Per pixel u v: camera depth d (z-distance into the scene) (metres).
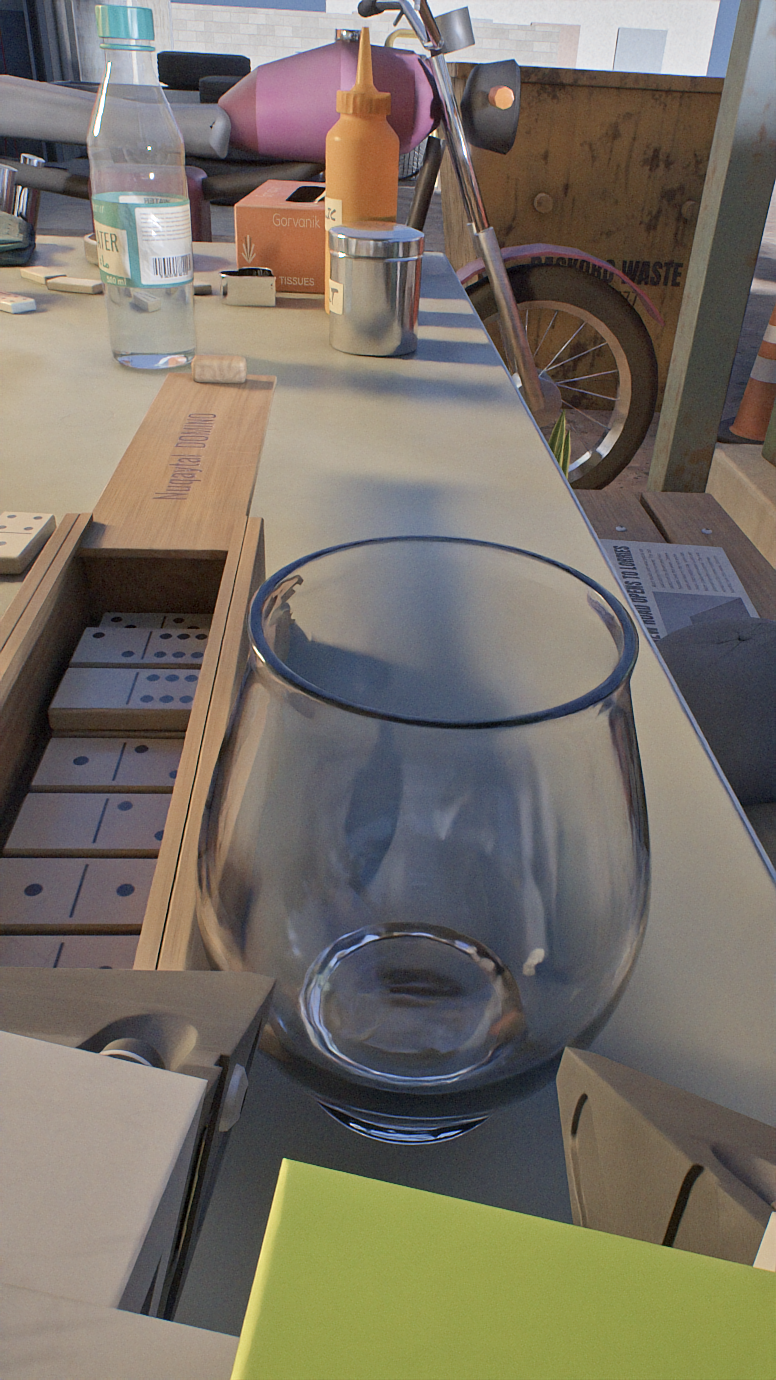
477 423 0.609
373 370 0.703
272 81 1.810
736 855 0.280
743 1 1.333
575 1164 0.115
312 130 1.830
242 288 0.853
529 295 2.102
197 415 0.458
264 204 0.891
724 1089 0.215
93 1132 0.059
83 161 9.486
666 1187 0.086
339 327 0.734
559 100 2.710
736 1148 0.091
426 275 1.035
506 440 0.584
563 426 1.516
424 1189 0.192
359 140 0.755
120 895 0.237
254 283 0.853
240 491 0.381
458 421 0.611
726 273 1.469
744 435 2.973
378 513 0.480
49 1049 0.066
